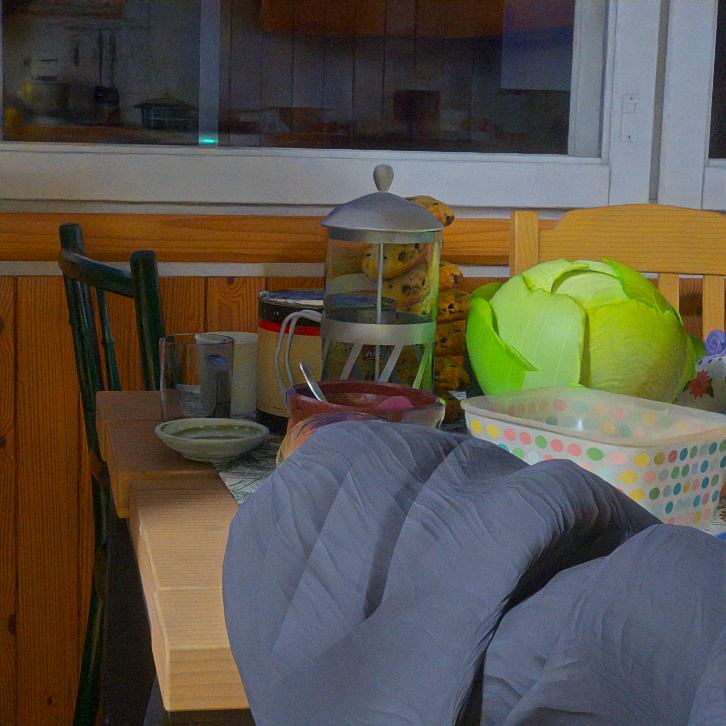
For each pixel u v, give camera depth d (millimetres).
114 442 1419
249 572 659
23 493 2287
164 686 906
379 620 643
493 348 1358
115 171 2237
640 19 2393
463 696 590
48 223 2234
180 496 1234
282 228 2318
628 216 2236
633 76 2405
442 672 625
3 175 2200
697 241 2251
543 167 2393
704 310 2260
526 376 1340
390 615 643
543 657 586
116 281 1844
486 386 1385
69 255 1976
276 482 681
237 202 2288
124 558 1483
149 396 1637
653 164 2461
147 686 1423
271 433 1463
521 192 2391
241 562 663
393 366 1332
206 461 1343
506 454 727
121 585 1469
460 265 2410
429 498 666
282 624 646
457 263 2401
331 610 645
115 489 1343
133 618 1454
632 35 2394
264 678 642
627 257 2236
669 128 2433
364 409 1142
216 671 907
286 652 643
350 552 655
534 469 680
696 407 1520
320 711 637
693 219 2250
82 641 2344
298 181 2304
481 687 595
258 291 2325
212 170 2271
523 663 588
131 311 2284
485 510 651
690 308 2501
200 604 975
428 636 635
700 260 2252
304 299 1504
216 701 910
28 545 2301
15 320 2253
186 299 2301
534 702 555
